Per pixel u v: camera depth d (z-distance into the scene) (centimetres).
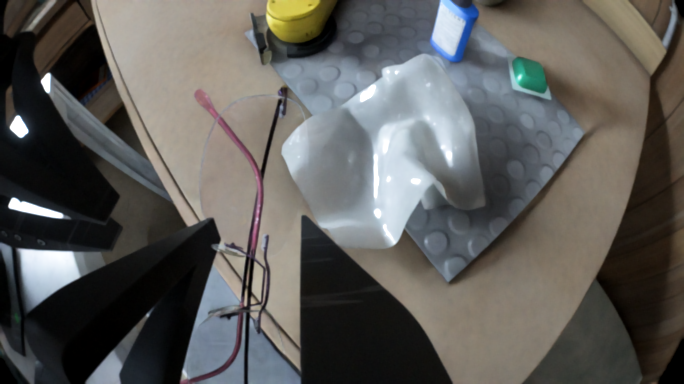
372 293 5.5
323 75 27.6
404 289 21.3
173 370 6.6
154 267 6.6
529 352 18.5
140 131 27.2
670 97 25.9
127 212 119.6
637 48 28.2
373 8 30.8
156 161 25.9
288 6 25.1
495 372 18.3
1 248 18.6
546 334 18.9
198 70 29.5
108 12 37.5
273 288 21.7
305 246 7.7
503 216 22.2
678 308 29.6
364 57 28.1
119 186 124.5
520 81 25.0
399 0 31.2
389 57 28.0
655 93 30.1
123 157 51.0
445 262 21.4
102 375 15.6
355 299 5.3
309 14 24.9
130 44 32.7
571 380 42.8
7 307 14.9
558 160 23.6
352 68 27.7
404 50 28.3
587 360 43.9
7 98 53.9
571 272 20.5
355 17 30.3
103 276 5.7
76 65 117.6
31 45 5.0
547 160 23.7
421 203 23.0
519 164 23.7
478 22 30.5
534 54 28.7
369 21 30.0
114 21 35.8
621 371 38.7
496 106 25.8
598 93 26.8
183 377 94.1
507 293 20.5
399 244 22.5
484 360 18.8
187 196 24.6
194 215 24.0
